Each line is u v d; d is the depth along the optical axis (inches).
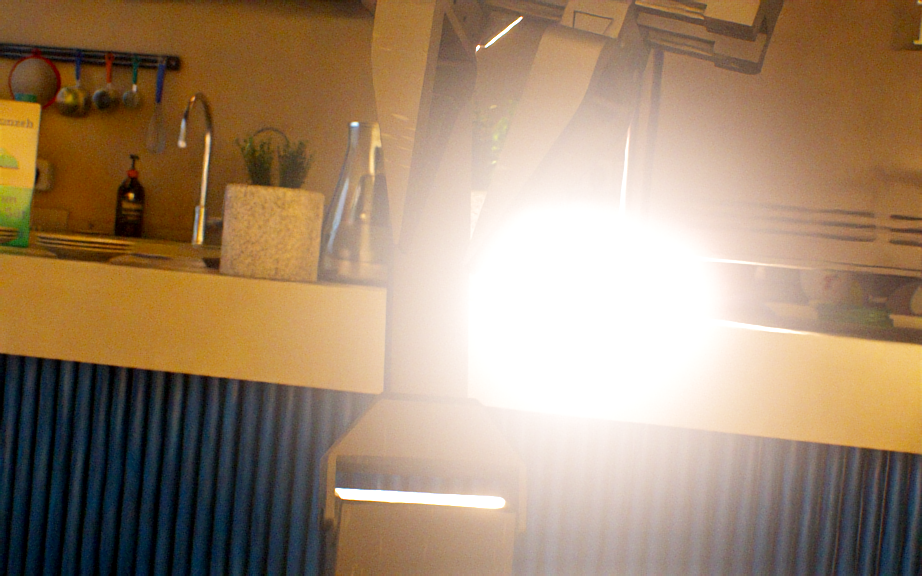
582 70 18.43
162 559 70.86
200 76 167.67
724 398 65.11
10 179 83.94
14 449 72.24
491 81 162.55
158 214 168.58
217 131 167.42
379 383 67.50
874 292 133.12
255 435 70.28
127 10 168.94
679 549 67.09
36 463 71.82
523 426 68.10
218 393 70.44
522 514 31.21
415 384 31.61
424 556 30.58
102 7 169.40
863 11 64.67
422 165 19.83
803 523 66.22
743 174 65.52
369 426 30.95
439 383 31.73
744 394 64.98
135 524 71.28
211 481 70.56
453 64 20.83
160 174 168.50
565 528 68.16
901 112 64.46
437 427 31.23
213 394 70.38
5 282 70.26
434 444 31.12
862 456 65.86
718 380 65.15
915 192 64.40
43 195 170.71
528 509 68.23
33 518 71.84
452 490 68.67
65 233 150.74
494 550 30.87
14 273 70.19
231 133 167.17
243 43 166.86
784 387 64.71
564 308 68.32
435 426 31.23
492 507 30.90
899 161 64.49
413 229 19.74
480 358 66.77
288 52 166.06
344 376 67.75
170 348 69.03
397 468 31.23
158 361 69.12
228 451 70.30
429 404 31.33
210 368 68.73
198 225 163.99
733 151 65.58
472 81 20.88
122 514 71.22
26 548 72.33
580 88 18.44
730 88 65.58
